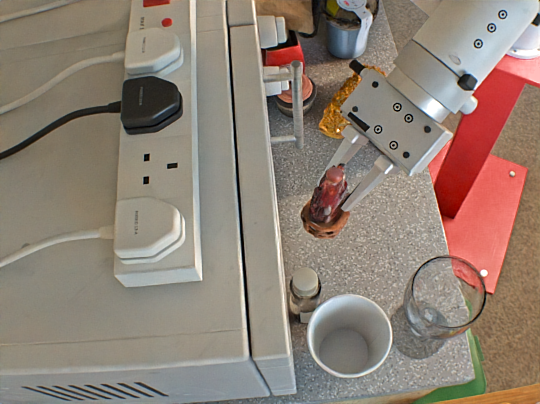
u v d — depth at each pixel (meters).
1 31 0.586
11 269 0.449
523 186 1.754
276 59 0.801
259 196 0.469
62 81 0.542
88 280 0.441
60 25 0.581
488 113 1.217
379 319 0.584
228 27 0.570
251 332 0.417
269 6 0.819
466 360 0.650
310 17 0.831
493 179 1.759
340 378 0.651
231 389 0.549
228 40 0.563
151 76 0.469
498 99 1.163
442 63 0.490
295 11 0.826
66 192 0.481
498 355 1.511
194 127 0.484
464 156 1.400
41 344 0.418
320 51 0.886
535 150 1.814
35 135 0.486
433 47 0.449
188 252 0.415
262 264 0.441
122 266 0.413
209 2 0.579
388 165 0.492
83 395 0.528
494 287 1.593
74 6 0.594
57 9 0.594
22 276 0.446
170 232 0.400
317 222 0.540
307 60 0.879
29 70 0.553
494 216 1.699
